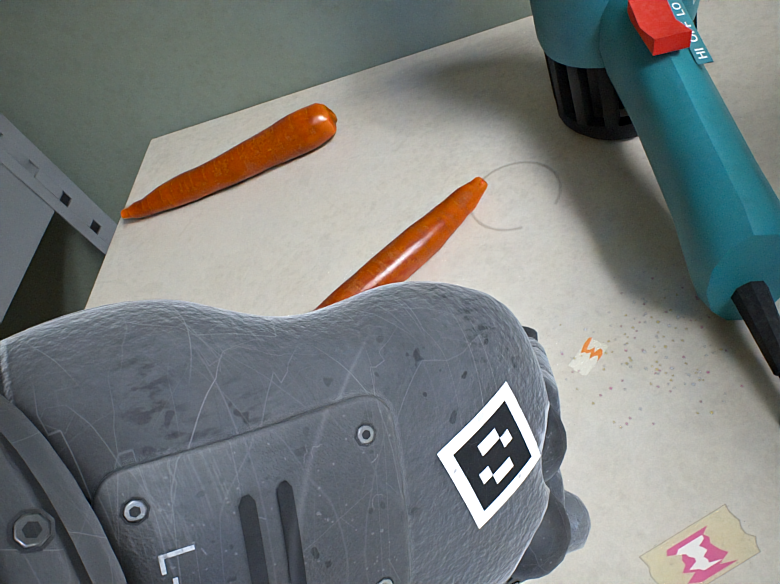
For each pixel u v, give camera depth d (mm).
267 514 83
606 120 336
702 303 276
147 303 90
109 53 485
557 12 297
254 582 83
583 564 235
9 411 71
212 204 456
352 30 461
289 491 84
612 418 262
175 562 78
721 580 217
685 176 244
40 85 510
